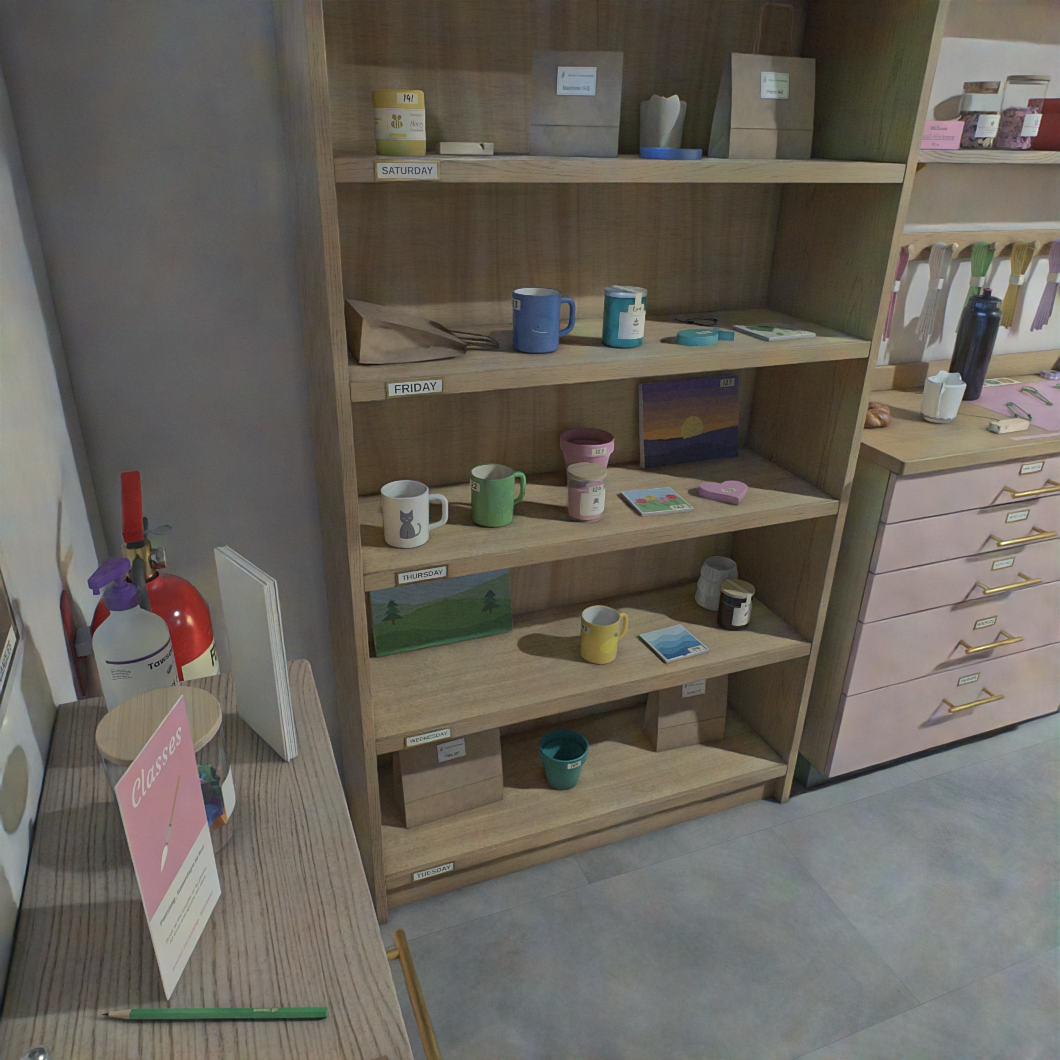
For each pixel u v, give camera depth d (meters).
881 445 1.683
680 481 1.750
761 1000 1.563
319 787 0.839
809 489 1.727
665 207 1.635
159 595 1.077
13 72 1.207
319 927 0.694
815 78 1.581
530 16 1.406
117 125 1.278
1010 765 2.164
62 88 1.236
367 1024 0.620
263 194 1.390
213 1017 0.618
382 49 1.346
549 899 1.756
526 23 1.408
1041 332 2.187
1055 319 2.187
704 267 1.720
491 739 1.793
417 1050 1.464
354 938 0.685
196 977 0.651
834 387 1.648
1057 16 1.812
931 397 1.802
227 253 1.406
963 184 1.903
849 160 1.520
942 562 1.799
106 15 1.220
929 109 1.790
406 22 1.343
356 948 0.677
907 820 1.982
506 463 1.737
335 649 1.712
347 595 1.403
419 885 1.726
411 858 1.694
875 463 1.686
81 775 0.847
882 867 1.853
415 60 1.370
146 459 1.494
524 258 1.573
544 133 1.337
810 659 1.841
